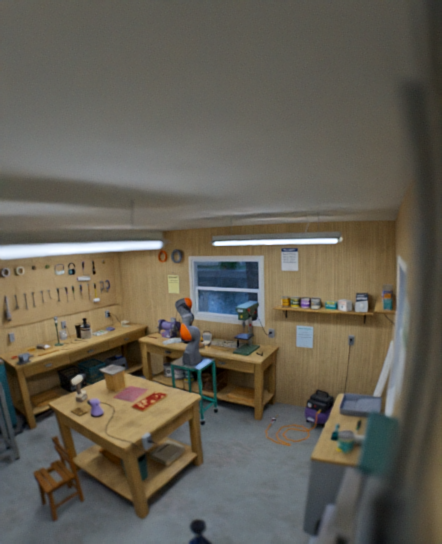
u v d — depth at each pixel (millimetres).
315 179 1140
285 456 2849
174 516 2039
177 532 1879
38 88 351
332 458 1658
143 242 1492
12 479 2299
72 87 366
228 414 3807
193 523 1702
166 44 299
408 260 1313
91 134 566
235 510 2114
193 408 2662
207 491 2360
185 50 315
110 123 525
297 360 3886
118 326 4982
